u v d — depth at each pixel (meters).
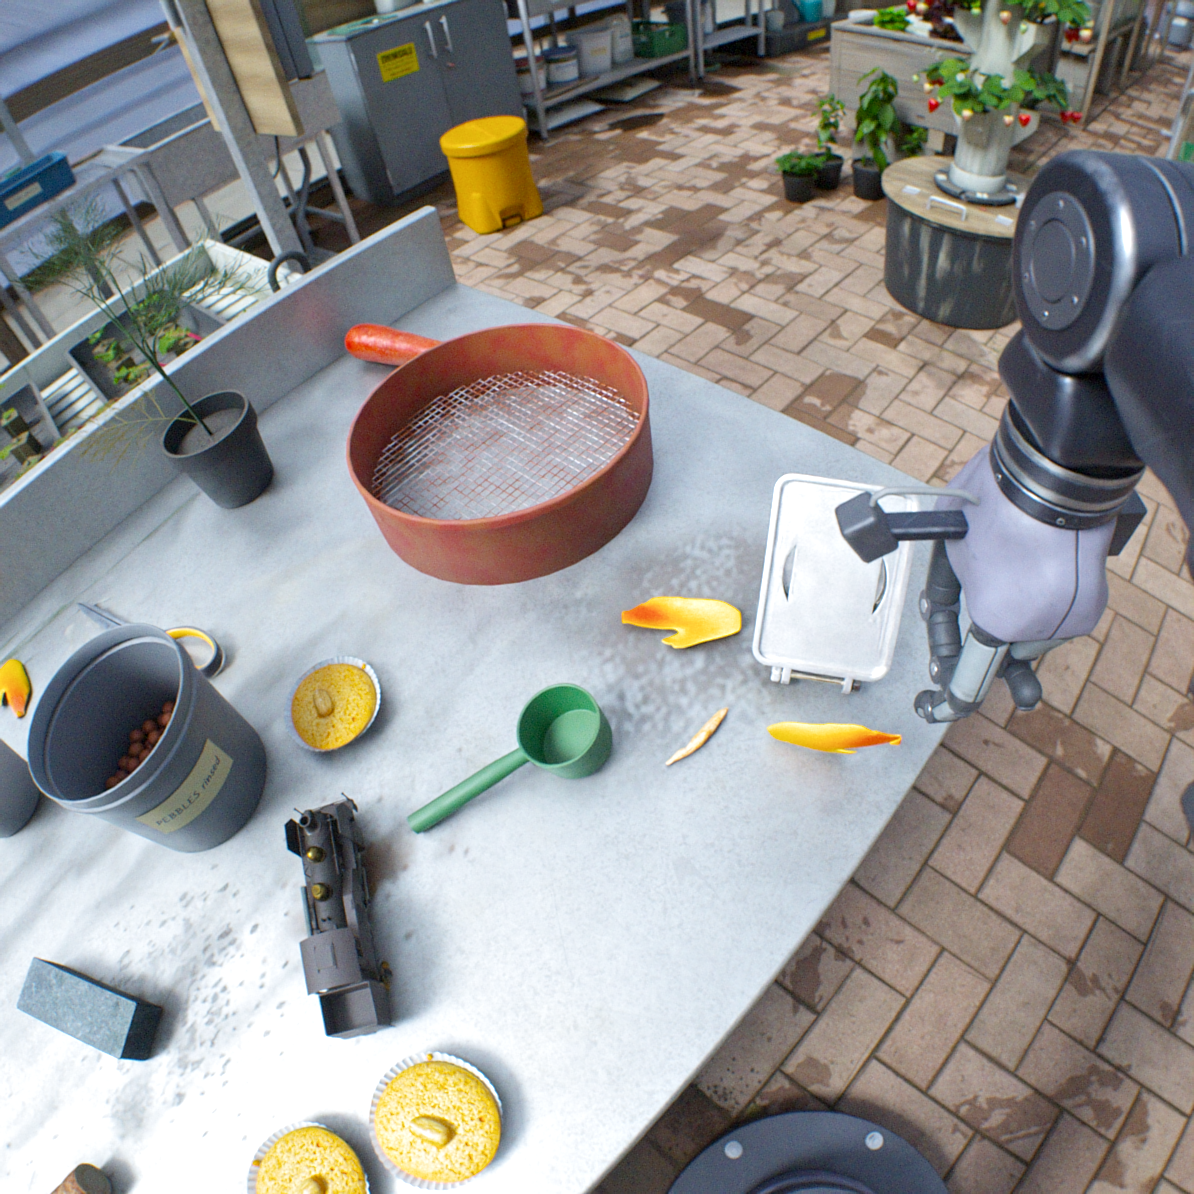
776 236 2.428
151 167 1.946
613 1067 0.324
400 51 2.523
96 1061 0.338
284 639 0.509
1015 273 0.202
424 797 0.425
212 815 0.394
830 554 0.396
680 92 3.682
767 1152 0.874
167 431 0.562
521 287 2.384
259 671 0.495
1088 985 0.966
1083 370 0.180
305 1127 0.303
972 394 1.812
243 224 2.957
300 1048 0.341
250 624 0.522
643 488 0.534
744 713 0.432
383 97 2.608
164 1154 0.306
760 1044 1.011
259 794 0.433
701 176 2.832
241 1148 0.309
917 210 1.745
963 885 1.106
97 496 0.589
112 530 0.617
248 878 0.403
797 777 0.404
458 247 2.663
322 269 0.656
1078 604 0.246
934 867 1.135
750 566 0.496
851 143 2.977
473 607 0.504
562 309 2.260
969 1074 0.927
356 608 0.518
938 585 0.334
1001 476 0.245
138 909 0.395
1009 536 0.252
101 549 0.604
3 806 0.413
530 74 3.131
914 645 0.444
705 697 0.442
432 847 0.405
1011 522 0.249
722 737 0.425
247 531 0.584
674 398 0.612
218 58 0.800
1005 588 0.260
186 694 0.359
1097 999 0.950
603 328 2.161
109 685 0.408
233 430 0.544
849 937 1.089
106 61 2.047
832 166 2.543
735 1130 0.900
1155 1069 0.862
